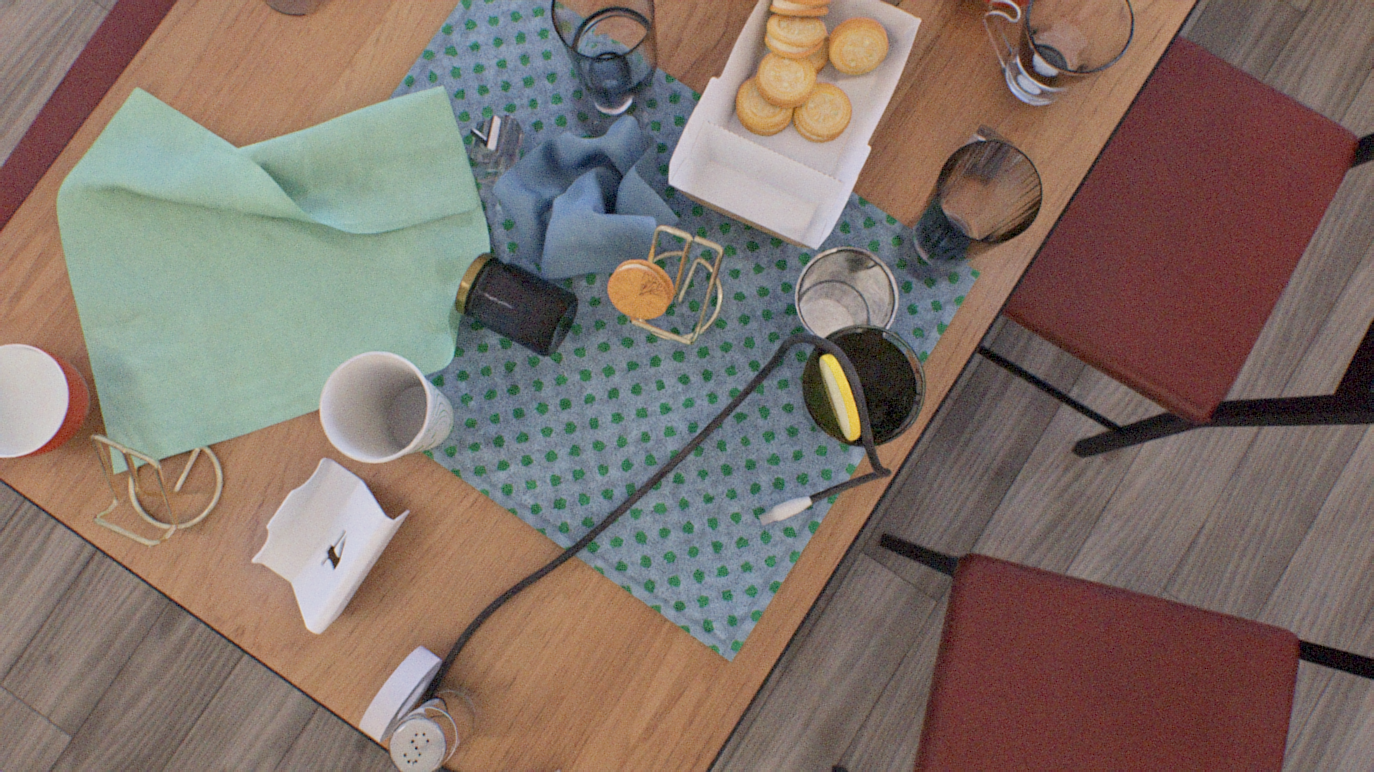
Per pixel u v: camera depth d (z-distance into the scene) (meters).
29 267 0.770
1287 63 1.582
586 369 0.760
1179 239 1.065
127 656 1.466
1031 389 1.519
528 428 0.754
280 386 0.758
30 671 1.463
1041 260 1.062
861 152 0.738
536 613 0.742
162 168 0.765
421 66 0.787
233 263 0.769
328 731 1.455
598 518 0.747
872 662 1.471
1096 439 1.407
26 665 1.464
